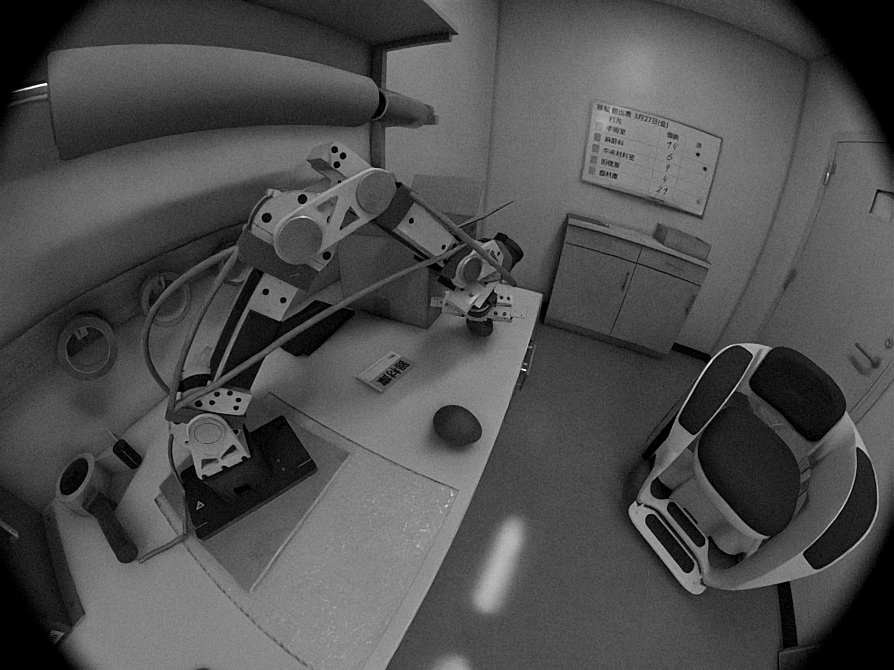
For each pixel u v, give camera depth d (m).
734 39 0.599
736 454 0.608
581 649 0.547
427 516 0.330
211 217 0.447
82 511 0.183
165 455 0.333
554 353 1.941
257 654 0.154
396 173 1.005
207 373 0.254
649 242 1.491
